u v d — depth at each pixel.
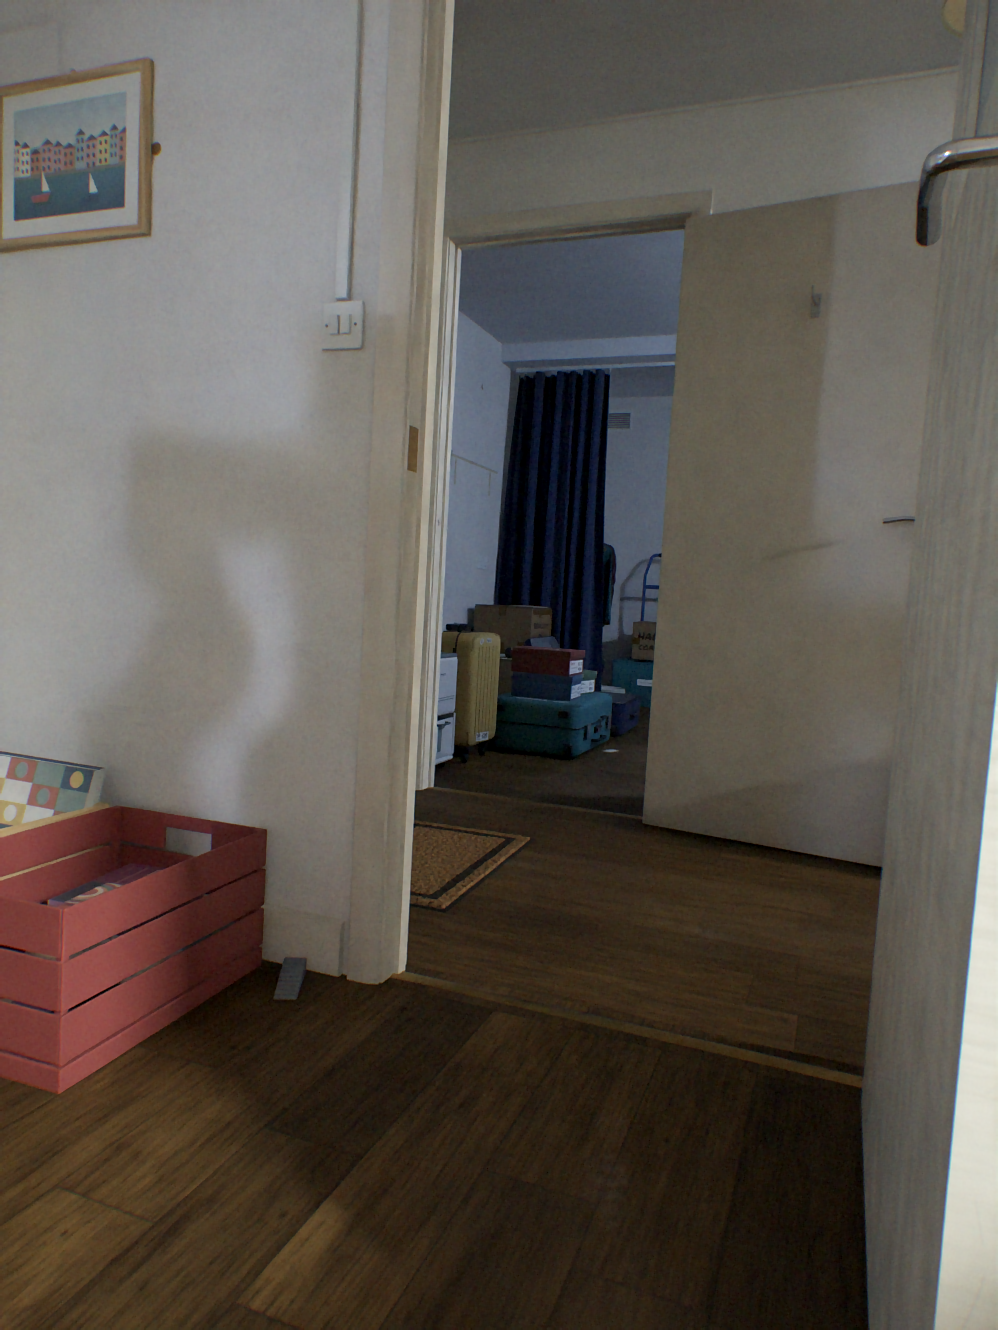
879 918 1.312
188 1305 0.929
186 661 1.835
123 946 1.386
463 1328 0.919
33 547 1.970
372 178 1.623
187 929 1.530
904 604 2.607
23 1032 1.305
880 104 2.702
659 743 2.988
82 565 1.922
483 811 3.102
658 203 2.937
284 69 1.677
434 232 1.632
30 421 1.953
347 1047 1.461
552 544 5.797
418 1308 0.941
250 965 1.720
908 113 2.676
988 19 1.095
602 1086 1.387
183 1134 1.211
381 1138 1.225
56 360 1.917
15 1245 0.998
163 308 1.808
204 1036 1.471
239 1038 1.471
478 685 3.951
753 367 2.788
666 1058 1.484
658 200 2.937
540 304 4.925
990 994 0.504
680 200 2.912
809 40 2.541
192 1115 1.254
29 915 1.289
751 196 2.848
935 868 0.695
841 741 2.707
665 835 2.919
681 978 1.806
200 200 1.761
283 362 1.712
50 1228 1.026
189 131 1.762
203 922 1.570
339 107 1.640
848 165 2.742
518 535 5.980
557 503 5.794
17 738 2.018
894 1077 0.882
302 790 1.749
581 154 3.038
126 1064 1.375
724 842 2.874
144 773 1.891
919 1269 0.601
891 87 2.689
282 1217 1.063
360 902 1.695
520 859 2.559
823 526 2.706
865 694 2.668
